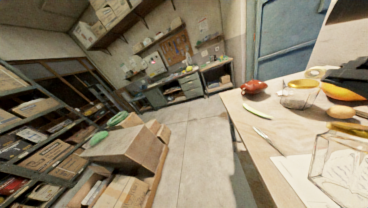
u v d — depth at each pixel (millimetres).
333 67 400
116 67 2636
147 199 810
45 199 1239
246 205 636
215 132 1248
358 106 247
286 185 185
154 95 2313
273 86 452
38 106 1358
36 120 1604
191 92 2079
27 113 1260
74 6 1746
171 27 1717
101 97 2494
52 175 1307
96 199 824
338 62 403
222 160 929
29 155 1274
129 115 1379
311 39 1024
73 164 1538
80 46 2415
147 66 2305
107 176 1142
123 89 2899
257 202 500
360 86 92
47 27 1899
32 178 1170
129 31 2020
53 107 1469
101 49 2304
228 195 710
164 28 1886
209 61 2023
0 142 1143
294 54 1133
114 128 1313
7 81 1205
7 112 1149
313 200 159
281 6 920
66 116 1871
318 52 460
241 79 1518
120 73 2742
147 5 1554
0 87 1154
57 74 1956
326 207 149
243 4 986
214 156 992
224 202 688
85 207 968
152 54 2148
